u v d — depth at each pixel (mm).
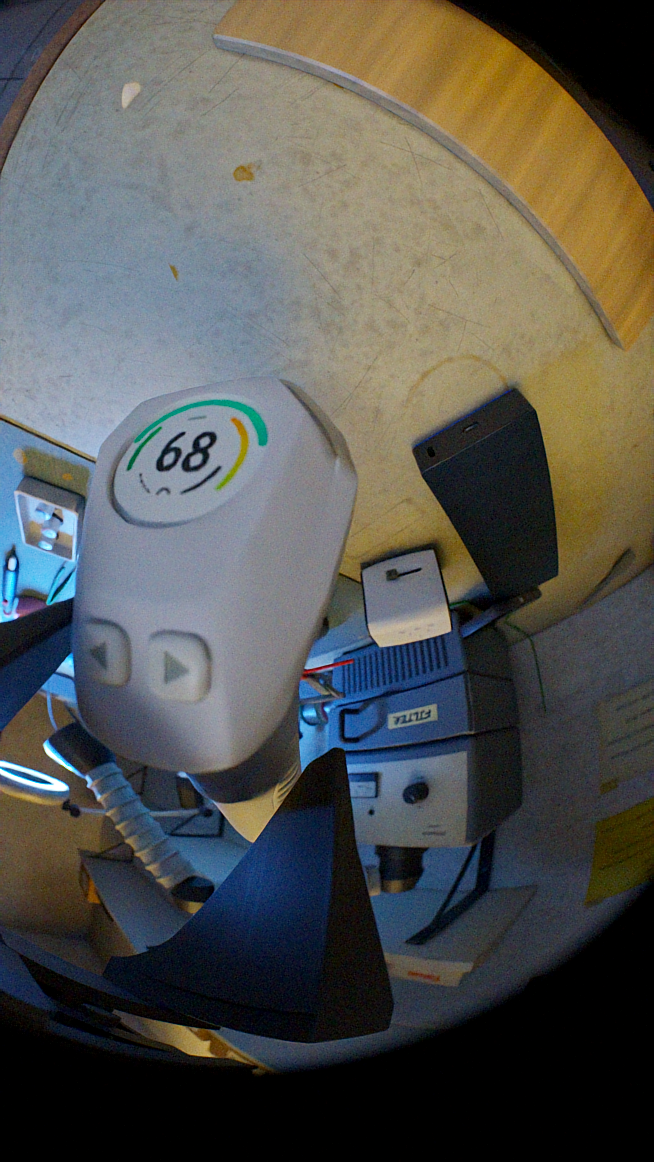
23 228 96
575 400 121
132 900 654
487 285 97
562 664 317
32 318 132
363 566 261
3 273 112
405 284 107
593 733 214
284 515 51
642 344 75
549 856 144
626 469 140
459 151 53
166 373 154
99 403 170
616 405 111
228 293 122
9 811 1317
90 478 213
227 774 58
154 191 90
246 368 149
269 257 109
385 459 179
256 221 98
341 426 167
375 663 359
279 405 62
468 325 113
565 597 287
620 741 165
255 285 119
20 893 939
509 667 317
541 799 227
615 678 223
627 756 140
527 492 152
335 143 69
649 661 178
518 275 88
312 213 93
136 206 94
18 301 124
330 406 159
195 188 89
